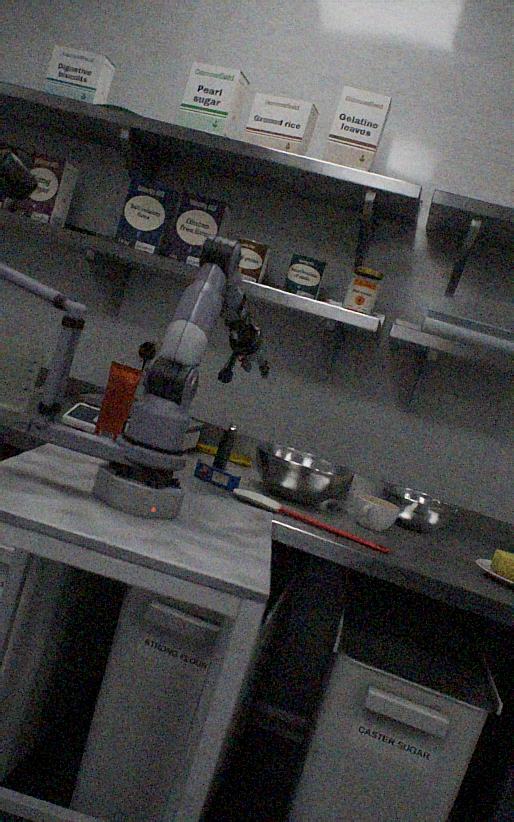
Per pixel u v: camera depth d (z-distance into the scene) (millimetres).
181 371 1096
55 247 2244
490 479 1990
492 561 1527
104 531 954
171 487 1126
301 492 1605
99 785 1520
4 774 1597
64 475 1179
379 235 2036
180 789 1394
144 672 1484
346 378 2066
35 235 2046
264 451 1620
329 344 1864
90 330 2227
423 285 2015
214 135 1823
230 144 1814
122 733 1502
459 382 2001
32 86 2247
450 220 1825
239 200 2118
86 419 1678
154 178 2152
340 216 2058
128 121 1869
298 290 1888
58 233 1918
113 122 1881
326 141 2061
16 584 1378
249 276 1920
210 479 1568
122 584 2034
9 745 1579
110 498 1080
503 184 1964
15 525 924
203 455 1904
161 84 2159
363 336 2053
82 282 2228
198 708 1380
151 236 1987
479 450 1994
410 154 2013
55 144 2236
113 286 2110
